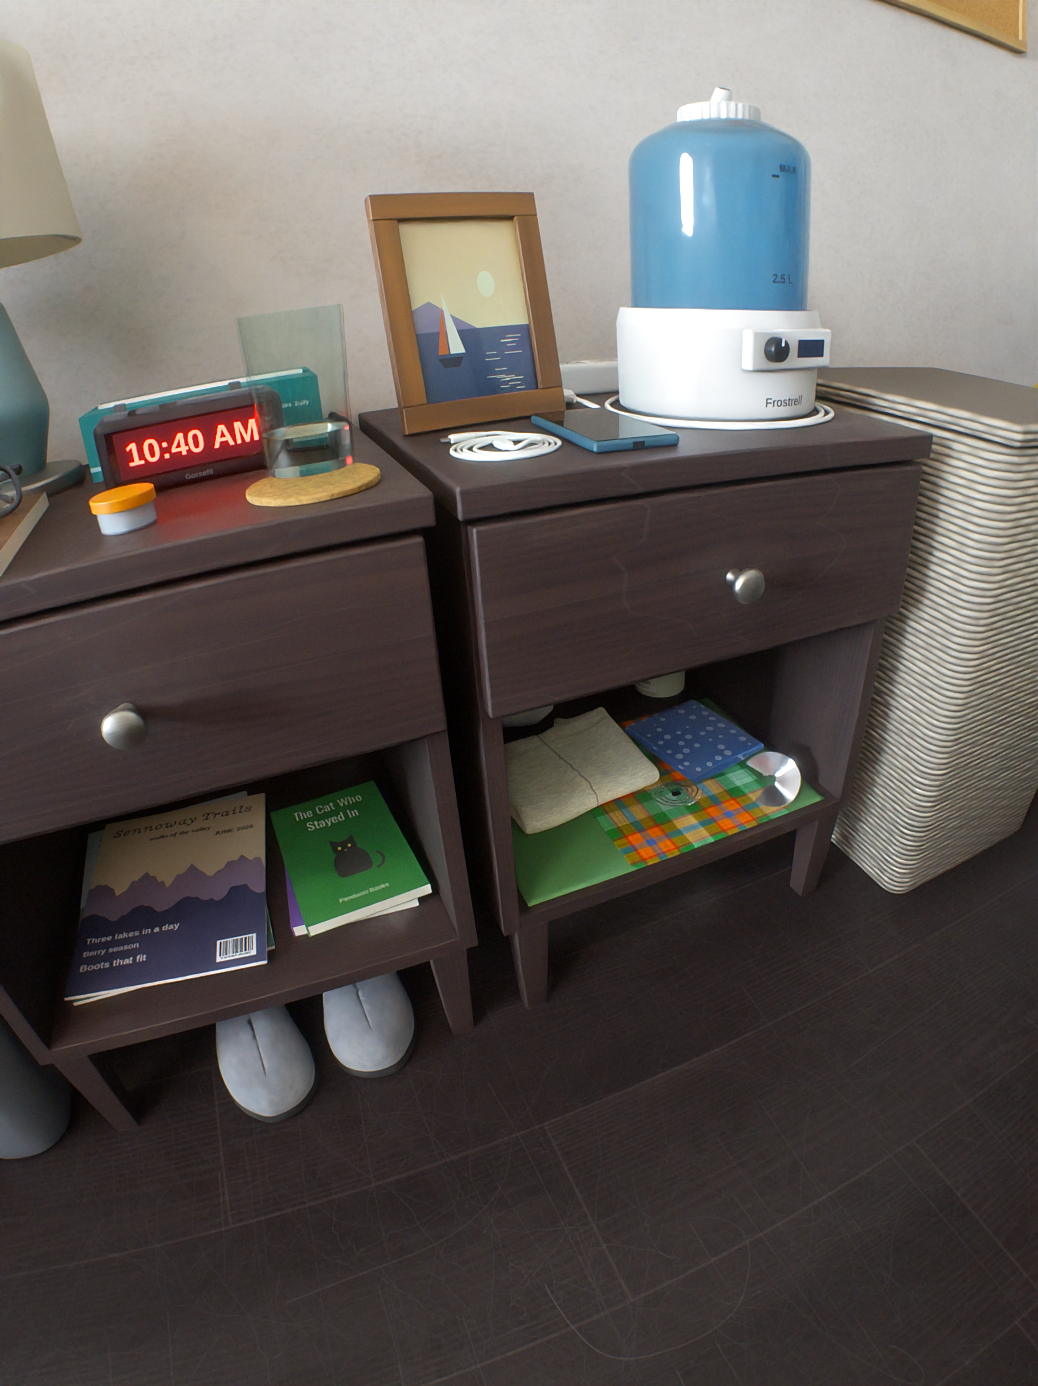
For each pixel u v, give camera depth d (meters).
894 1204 0.558
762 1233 0.553
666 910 0.907
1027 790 0.917
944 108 0.931
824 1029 0.735
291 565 0.450
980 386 0.787
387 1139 0.652
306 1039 0.741
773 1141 0.630
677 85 0.791
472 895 0.945
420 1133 0.658
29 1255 0.513
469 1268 0.541
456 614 0.574
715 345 0.593
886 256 1.020
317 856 0.750
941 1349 0.440
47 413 0.574
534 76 0.731
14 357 0.529
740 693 0.982
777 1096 0.672
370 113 0.691
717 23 0.765
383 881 0.717
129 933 0.674
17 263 0.580
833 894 0.907
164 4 0.554
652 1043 0.740
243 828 0.818
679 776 0.882
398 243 0.583
